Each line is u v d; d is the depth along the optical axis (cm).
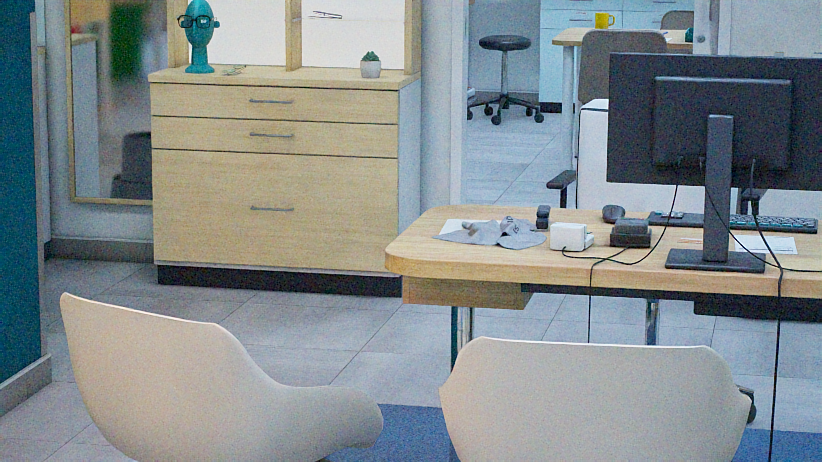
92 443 536.6
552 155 1068.8
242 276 730.2
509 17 1280.4
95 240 779.1
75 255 782.3
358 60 738.8
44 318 593.0
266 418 352.1
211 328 346.0
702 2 713.1
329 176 708.8
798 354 639.3
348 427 373.9
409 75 717.8
